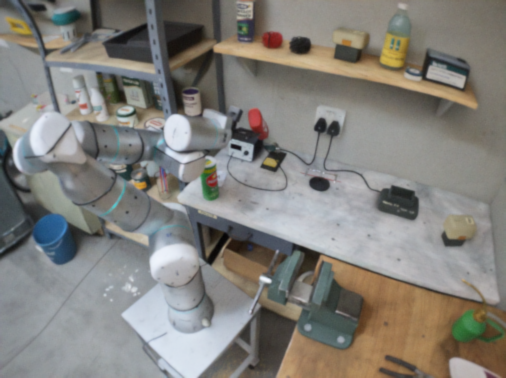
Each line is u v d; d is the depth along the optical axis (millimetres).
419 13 932
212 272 1165
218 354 942
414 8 929
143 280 1876
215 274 1159
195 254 764
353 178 1336
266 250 1824
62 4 1498
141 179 1604
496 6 824
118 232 1978
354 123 1294
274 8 1136
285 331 1666
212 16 1252
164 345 953
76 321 1618
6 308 1621
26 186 2380
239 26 1099
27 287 1729
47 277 1818
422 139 1216
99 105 1399
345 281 912
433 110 1127
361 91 1200
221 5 1207
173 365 905
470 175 1211
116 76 1687
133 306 1051
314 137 1415
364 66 993
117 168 1649
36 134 517
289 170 1368
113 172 692
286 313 1542
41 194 2043
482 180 1195
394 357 722
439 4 875
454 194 1273
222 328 1007
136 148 806
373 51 1090
